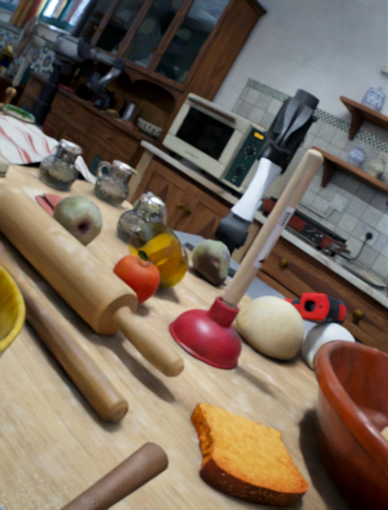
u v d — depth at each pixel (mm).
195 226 2436
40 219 532
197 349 551
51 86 3070
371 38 2581
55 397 352
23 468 268
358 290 1933
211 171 2466
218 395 495
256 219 2233
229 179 2437
